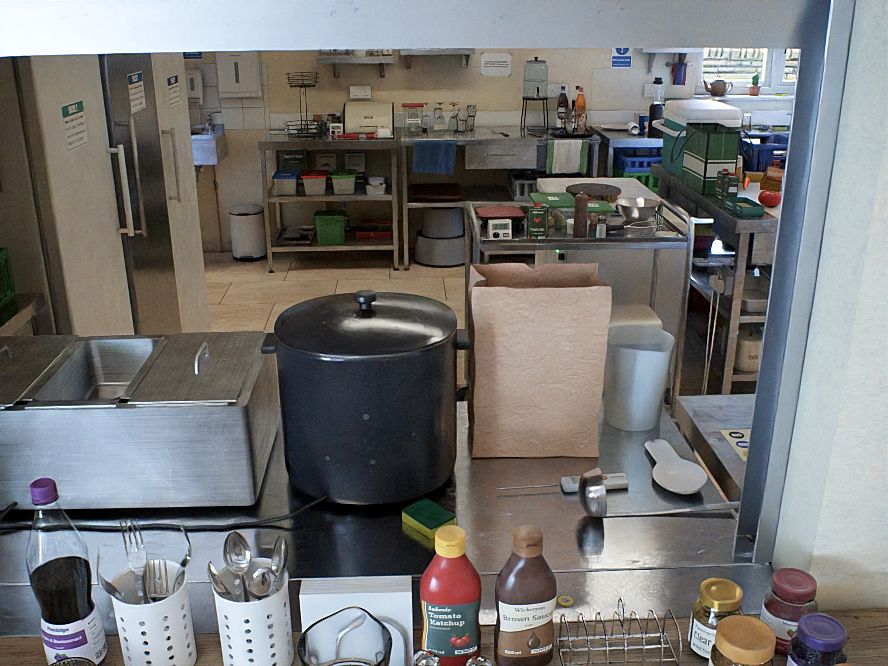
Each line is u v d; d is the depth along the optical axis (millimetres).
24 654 1215
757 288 4170
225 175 6389
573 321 1642
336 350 1462
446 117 6304
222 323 5119
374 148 6369
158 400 1490
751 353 3929
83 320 2927
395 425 1510
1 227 2715
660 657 1157
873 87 1068
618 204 3582
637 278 3926
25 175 2661
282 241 6032
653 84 6257
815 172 1183
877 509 1240
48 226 2721
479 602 1162
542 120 6342
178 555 1441
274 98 6209
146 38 1145
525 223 3574
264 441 1666
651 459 1738
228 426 1499
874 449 1204
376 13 1139
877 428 1192
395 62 6158
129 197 3251
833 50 1125
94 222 3047
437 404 1547
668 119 4644
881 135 1054
